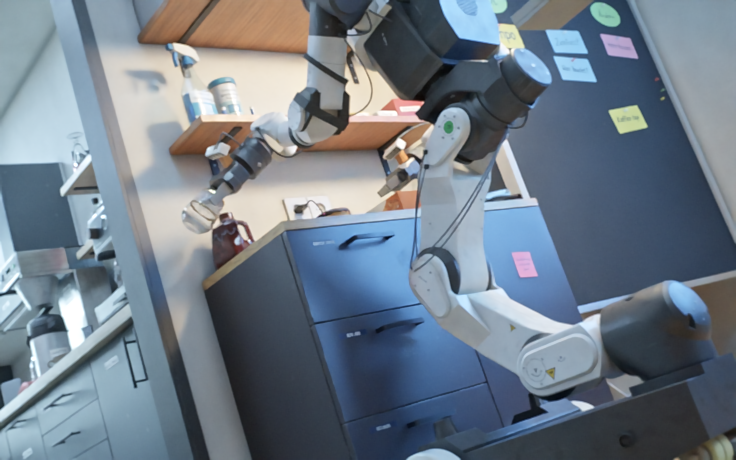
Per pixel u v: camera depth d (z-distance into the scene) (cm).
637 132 343.5
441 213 206.8
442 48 200.6
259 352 221.4
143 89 253.8
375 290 218.9
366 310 214.6
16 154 508.7
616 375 180.3
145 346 231.8
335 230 218.8
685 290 172.4
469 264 206.5
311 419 207.3
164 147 250.2
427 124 294.0
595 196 309.4
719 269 339.2
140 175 241.8
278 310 213.9
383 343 213.7
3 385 386.8
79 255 406.0
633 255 308.9
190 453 218.3
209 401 227.4
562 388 181.2
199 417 224.0
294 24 278.0
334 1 196.2
